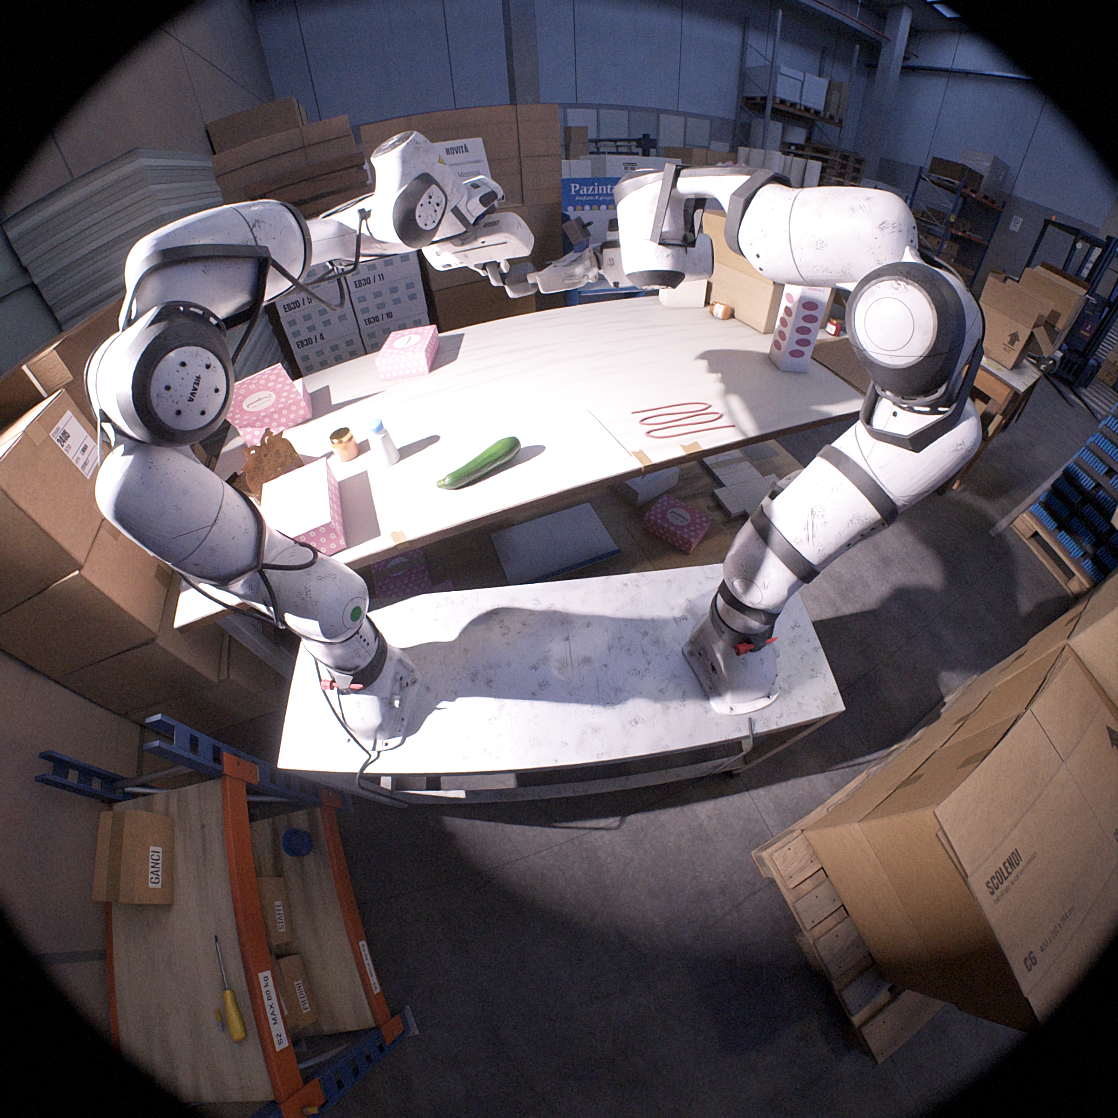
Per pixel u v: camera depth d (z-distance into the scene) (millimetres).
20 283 601
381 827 1181
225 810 670
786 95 5498
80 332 566
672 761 1311
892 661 1456
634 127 5157
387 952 922
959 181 4560
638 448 929
